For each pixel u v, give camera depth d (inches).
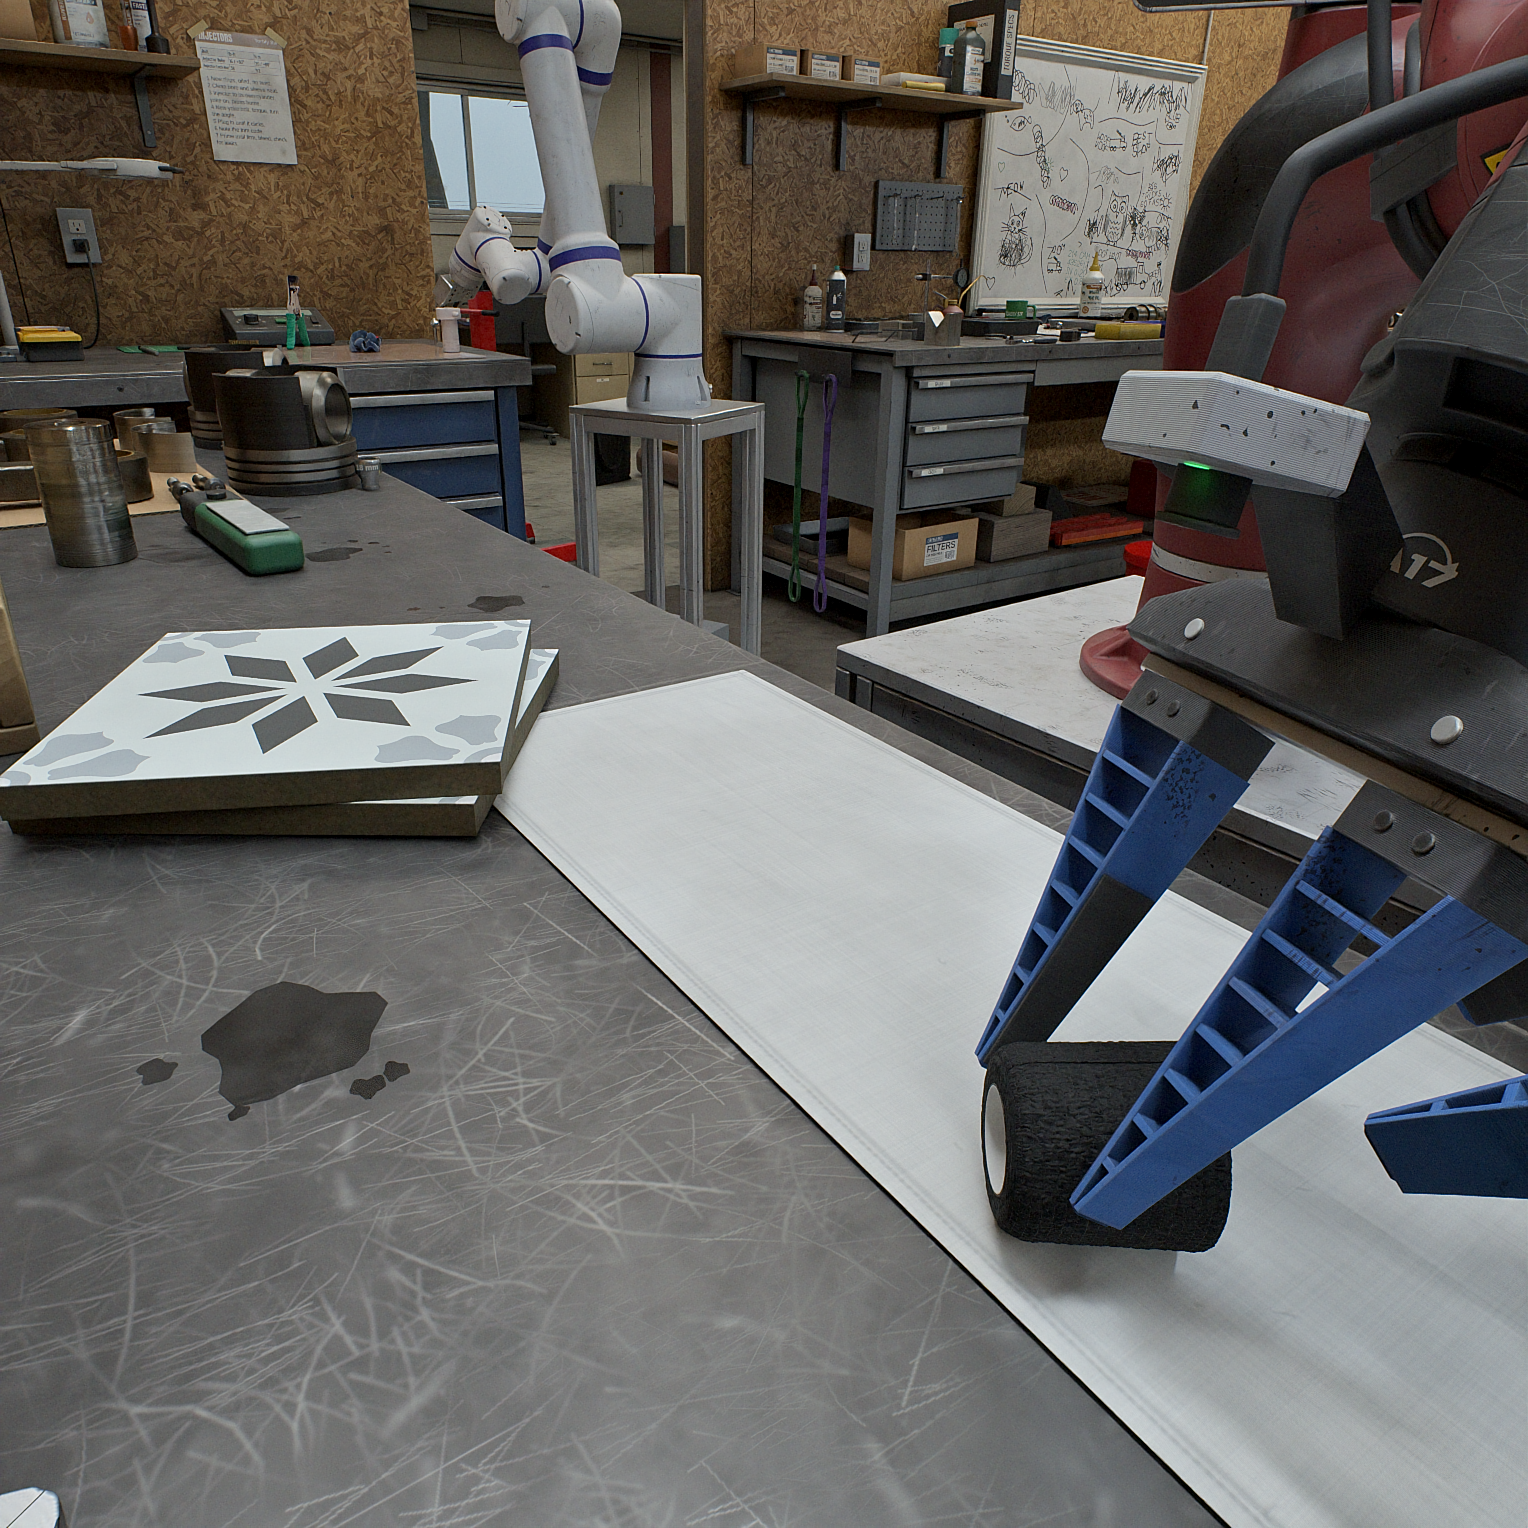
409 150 119.44
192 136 108.37
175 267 111.30
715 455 153.98
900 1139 12.37
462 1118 12.68
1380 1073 13.51
